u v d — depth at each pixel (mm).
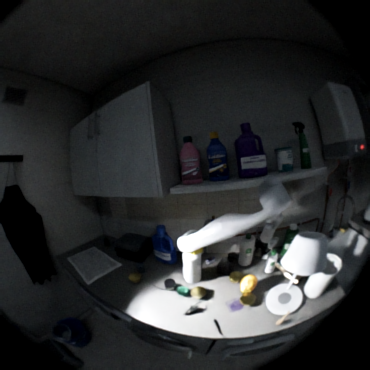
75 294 608
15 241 334
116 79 1092
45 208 703
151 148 592
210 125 760
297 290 154
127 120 650
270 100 575
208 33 589
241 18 357
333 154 295
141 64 946
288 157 438
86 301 641
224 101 710
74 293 606
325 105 271
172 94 855
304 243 180
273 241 454
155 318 281
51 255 611
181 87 824
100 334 336
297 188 520
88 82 999
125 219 1067
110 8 290
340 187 305
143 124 608
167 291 459
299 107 477
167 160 683
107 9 291
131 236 900
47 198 740
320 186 423
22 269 302
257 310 193
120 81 1073
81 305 579
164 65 871
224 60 671
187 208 833
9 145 443
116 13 347
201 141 789
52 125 821
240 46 593
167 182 648
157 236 746
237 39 588
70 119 1004
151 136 594
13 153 481
